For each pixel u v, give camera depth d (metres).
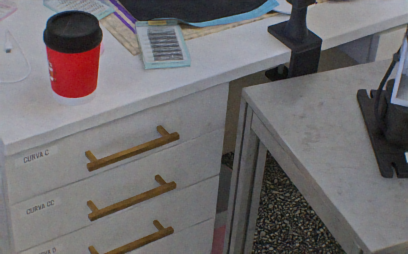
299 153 1.227
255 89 1.349
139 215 1.422
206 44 1.386
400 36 1.580
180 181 1.435
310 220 2.168
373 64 1.436
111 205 1.321
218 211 2.007
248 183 1.436
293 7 1.375
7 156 1.161
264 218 2.163
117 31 1.392
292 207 2.203
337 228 1.153
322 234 2.129
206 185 1.483
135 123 1.292
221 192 1.972
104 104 1.235
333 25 1.468
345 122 1.295
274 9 1.470
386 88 1.254
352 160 1.222
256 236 2.108
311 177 1.191
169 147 1.374
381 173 1.198
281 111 1.306
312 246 2.092
